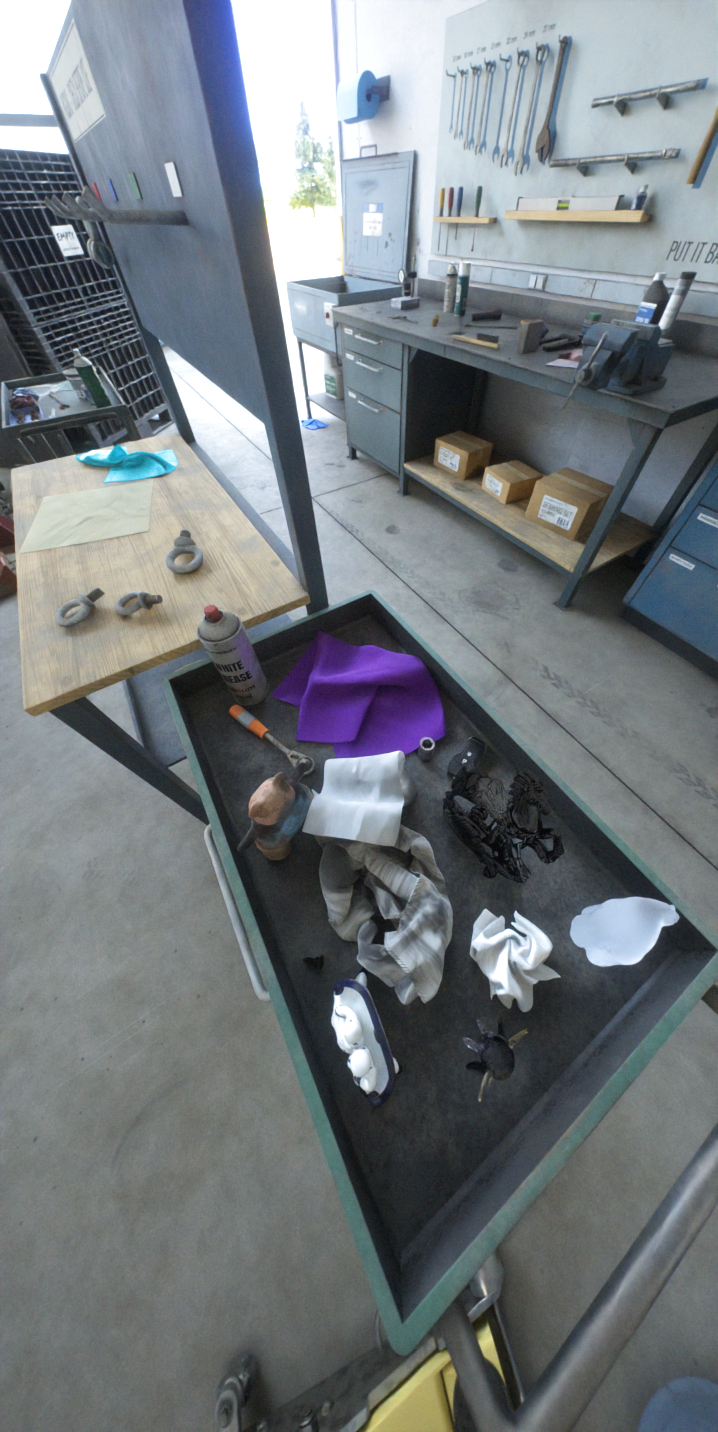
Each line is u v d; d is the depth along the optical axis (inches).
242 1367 26.76
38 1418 26.60
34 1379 27.49
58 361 103.30
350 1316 28.74
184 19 10.99
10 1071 37.33
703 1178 11.64
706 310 59.25
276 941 17.36
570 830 20.10
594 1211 31.43
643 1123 34.32
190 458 43.25
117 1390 27.16
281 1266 30.16
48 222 95.77
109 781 55.88
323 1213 31.69
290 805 17.46
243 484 113.29
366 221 106.94
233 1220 31.57
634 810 51.53
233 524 34.22
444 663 24.56
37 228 94.49
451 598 79.31
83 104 23.49
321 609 30.19
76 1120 35.23
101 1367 27.71
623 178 60.97
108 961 42.58
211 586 28.78
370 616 30.73
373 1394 24.68
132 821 52.18
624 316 67.90
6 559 84.57
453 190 82.75
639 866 16.98
